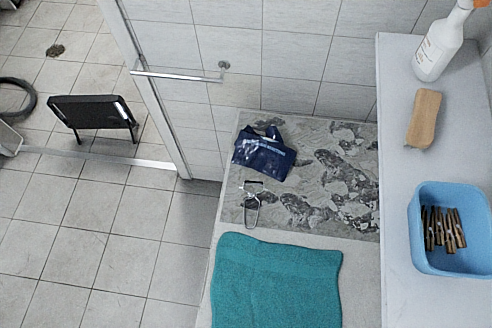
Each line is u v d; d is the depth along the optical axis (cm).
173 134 163.7
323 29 95.5
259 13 94.0
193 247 191.3
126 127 215.0
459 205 61.5
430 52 70.4
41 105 239.3
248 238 103.5
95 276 186.0
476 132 70.1
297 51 104.4
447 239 59.3
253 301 95.7
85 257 190.8
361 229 104.0
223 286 97.5
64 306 179.6
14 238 197.1
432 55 70.2
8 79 247.2
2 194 209.8
